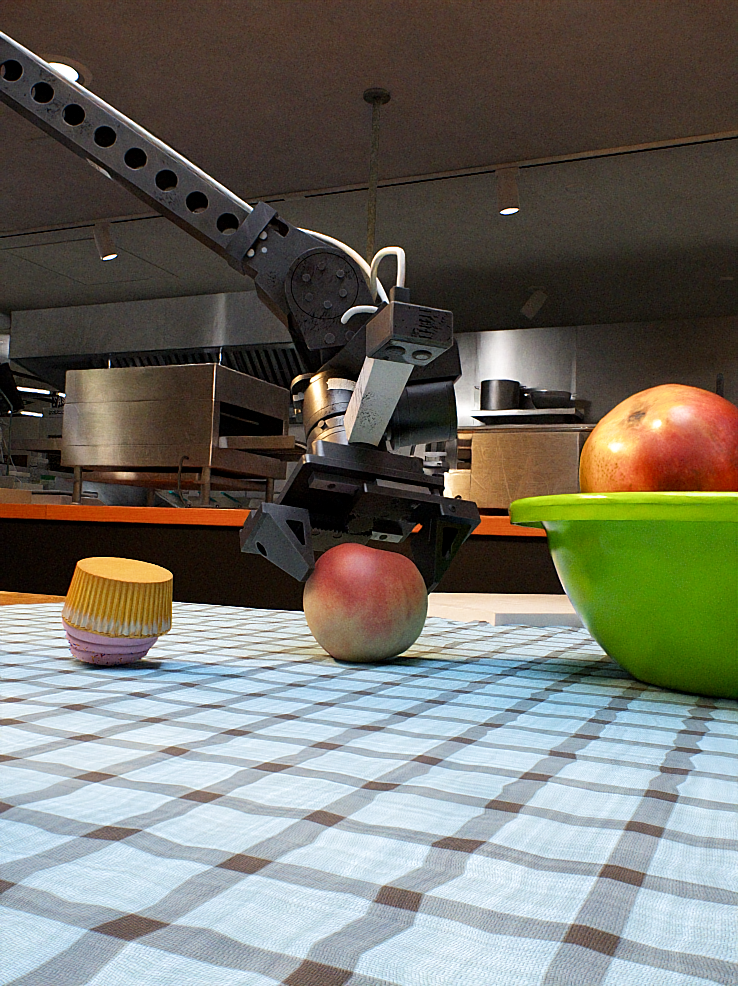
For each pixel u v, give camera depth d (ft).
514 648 2.255
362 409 1.950
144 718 1.194
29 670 1.574
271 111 10.041
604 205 12.297
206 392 7.606
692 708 1.475
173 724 1.164
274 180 11.931
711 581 1.462
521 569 6.021
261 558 6.842
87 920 0.562
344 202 12.582
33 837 0.711
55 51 9.015
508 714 1.343
